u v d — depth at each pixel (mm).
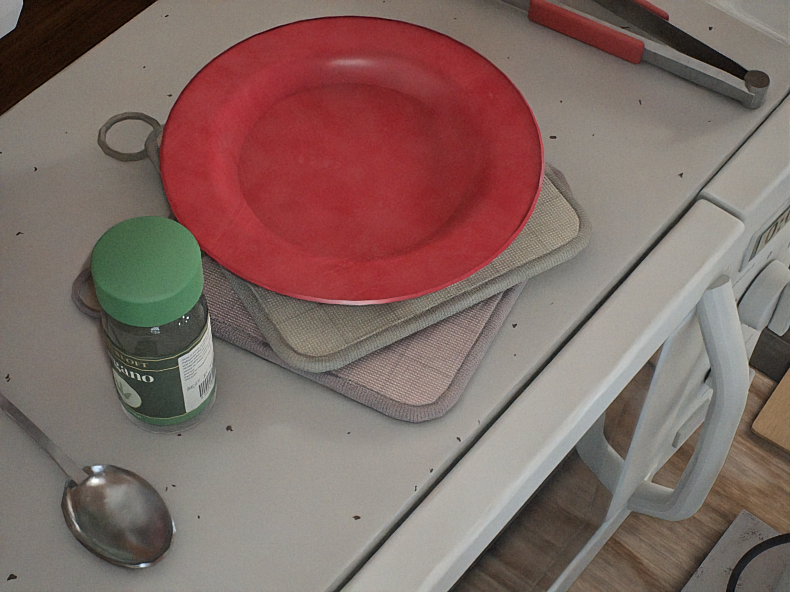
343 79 762
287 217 708
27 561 620
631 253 730
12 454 650
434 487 664
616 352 697
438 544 635
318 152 733
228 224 689
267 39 761
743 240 780
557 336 699
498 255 705
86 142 760
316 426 665
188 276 582
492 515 646
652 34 820
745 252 800
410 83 758
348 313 682
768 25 1252
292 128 742
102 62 795
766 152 777
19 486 641
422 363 678
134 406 643
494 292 695
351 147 736
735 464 1013
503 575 868
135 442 656
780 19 1258
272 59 754
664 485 1002
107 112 773
